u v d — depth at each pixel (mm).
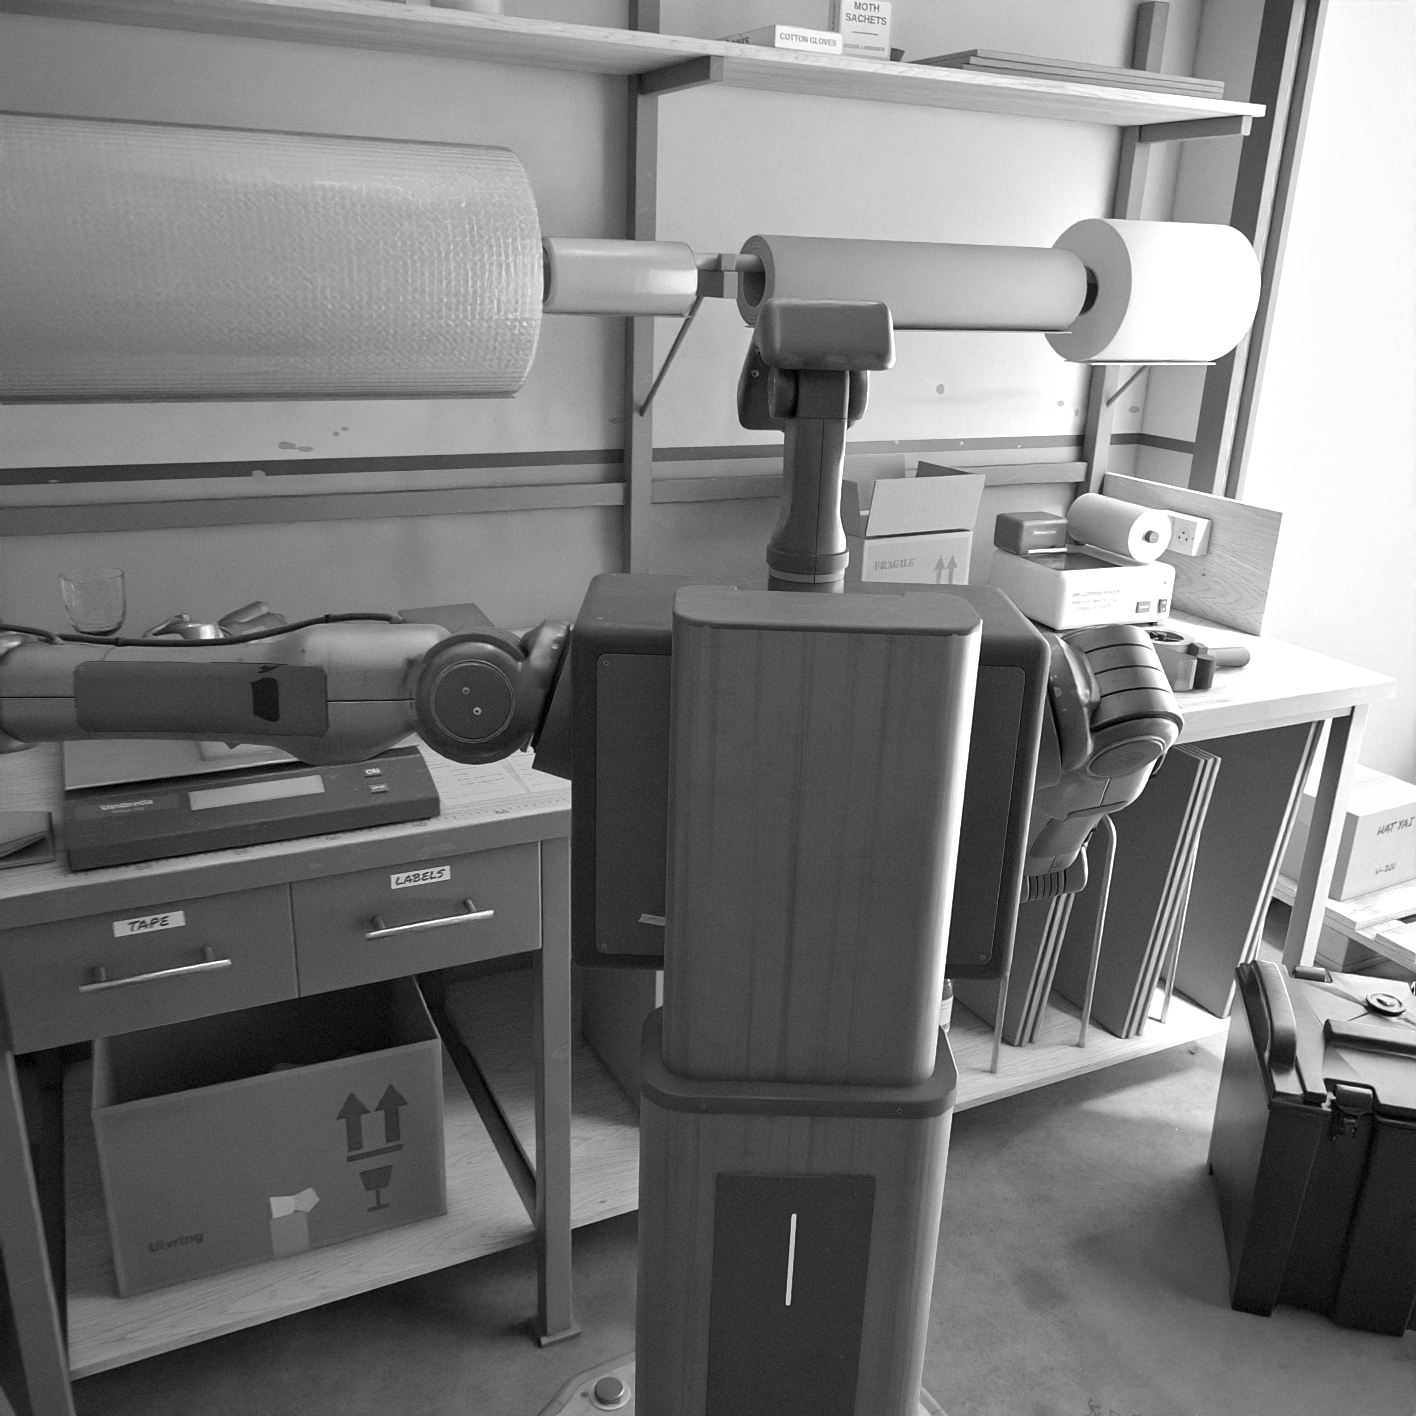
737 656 823
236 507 2022
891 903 883
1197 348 2291
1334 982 2109
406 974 1560
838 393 953
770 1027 916
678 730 853
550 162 2098
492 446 2205
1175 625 2501
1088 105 2256
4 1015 1381
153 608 2046
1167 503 2609
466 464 2194
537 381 2204
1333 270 2933
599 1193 1927
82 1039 1408
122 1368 1803
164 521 1982
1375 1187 1845
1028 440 2703
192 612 2074
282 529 2095
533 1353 1852
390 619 1067
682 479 2353
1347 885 2970
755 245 1948
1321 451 3103
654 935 1024
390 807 1495
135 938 1399
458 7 1719
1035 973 2291
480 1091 2181
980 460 2666
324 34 1799
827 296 1953
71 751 1505
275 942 1472
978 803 985
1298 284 2900
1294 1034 1885
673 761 866
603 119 2114
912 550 2240
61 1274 1764
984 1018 2401
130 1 1604
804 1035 918
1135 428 2823
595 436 2281
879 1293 977
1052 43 2433
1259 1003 2053
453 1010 2379
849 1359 996
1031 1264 2052
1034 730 968
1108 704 1038
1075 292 2149
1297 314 2927
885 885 878
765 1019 914
